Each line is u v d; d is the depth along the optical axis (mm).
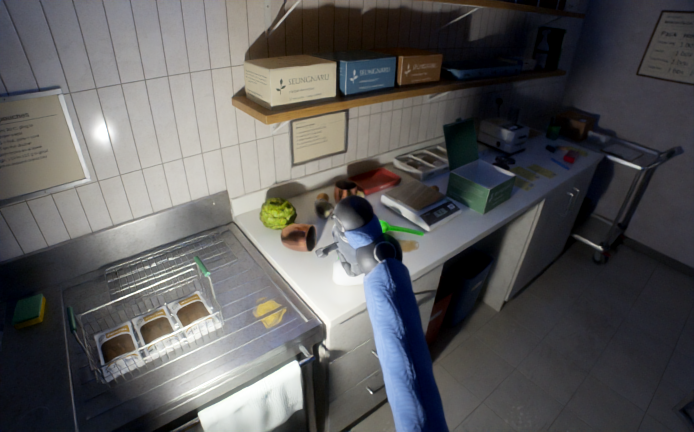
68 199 975
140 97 985
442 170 1703
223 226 1335
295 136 1381
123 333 880
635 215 2606
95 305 978
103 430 677
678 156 2260
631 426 1494
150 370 816
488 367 1800
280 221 1240
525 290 2294
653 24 2144
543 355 1852
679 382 1681
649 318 2060
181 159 1151
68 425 679
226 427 810
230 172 1288
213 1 984
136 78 954
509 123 1983
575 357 1832
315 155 1484
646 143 2398
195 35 1000
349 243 771
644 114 2352
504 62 1818
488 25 1797
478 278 1883
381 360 630
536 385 1697
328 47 1296
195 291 1054
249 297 1048
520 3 1464
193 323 849
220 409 784
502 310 2144
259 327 955
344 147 1555
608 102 2524
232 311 999
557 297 2233
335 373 1147
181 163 1157
